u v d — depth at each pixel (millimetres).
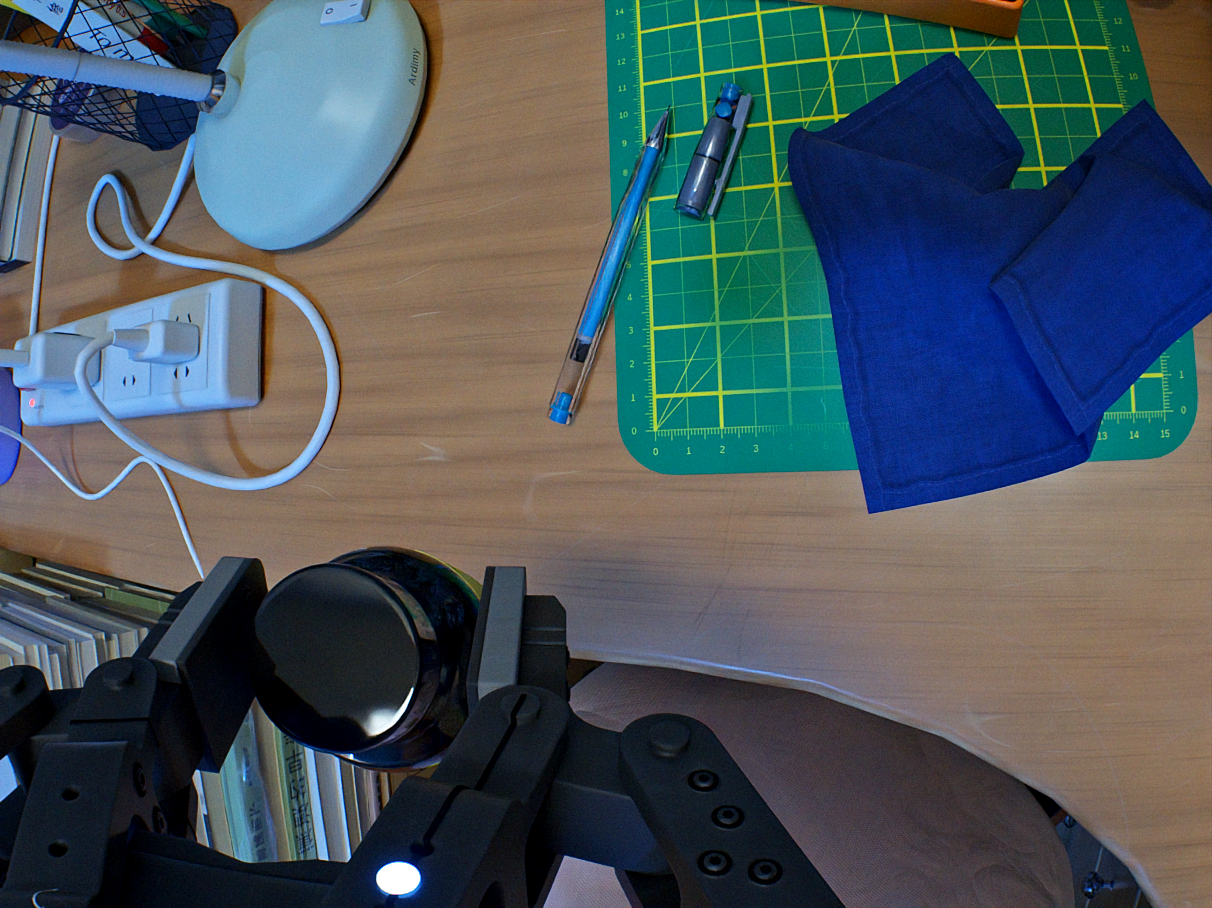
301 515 376
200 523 405
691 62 303
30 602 514
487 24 341
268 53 331
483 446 338
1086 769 249
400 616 122
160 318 374
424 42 342
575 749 101
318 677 120
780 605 294
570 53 325
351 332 364
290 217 346
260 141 334
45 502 475
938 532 273
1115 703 246
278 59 328
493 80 339
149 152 433
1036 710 258
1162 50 235
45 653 390
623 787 94
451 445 344
